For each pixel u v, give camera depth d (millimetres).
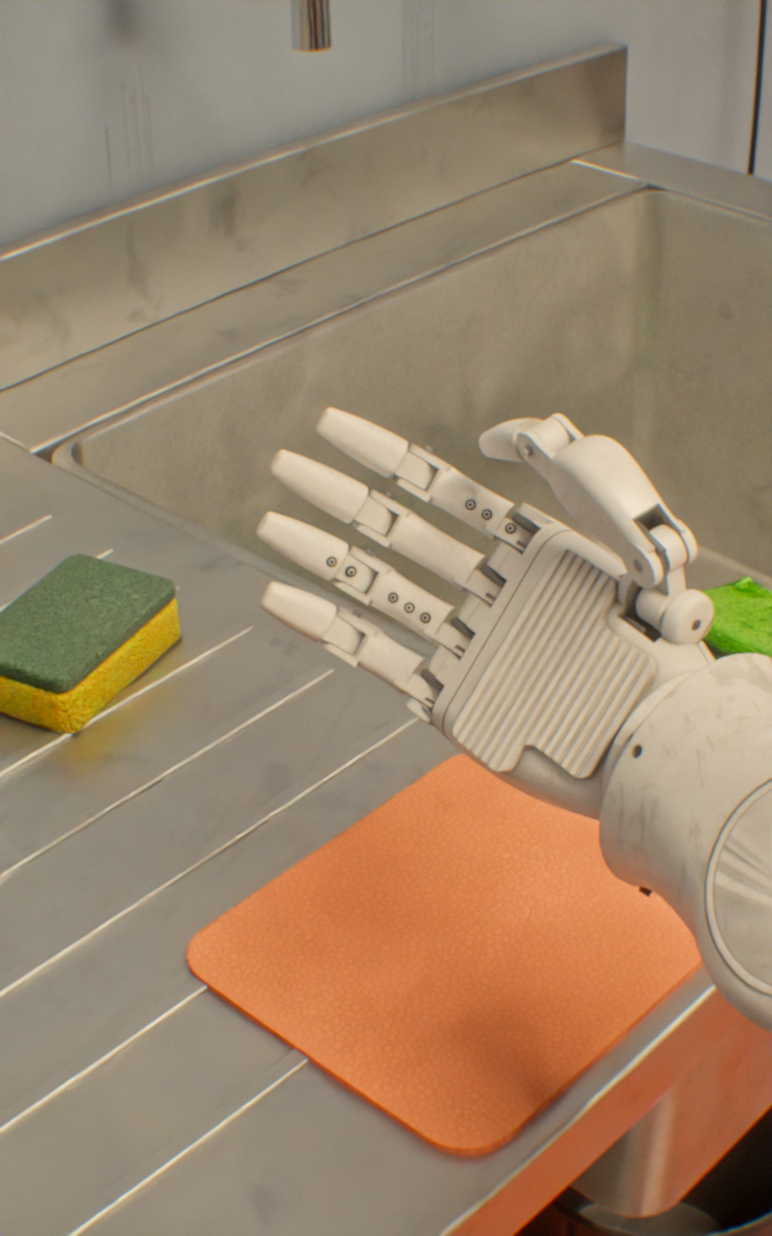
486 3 1295
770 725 450
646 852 464
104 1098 605
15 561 908
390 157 1259
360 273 1219
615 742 495
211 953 661
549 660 532
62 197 1073
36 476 984
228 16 1111
